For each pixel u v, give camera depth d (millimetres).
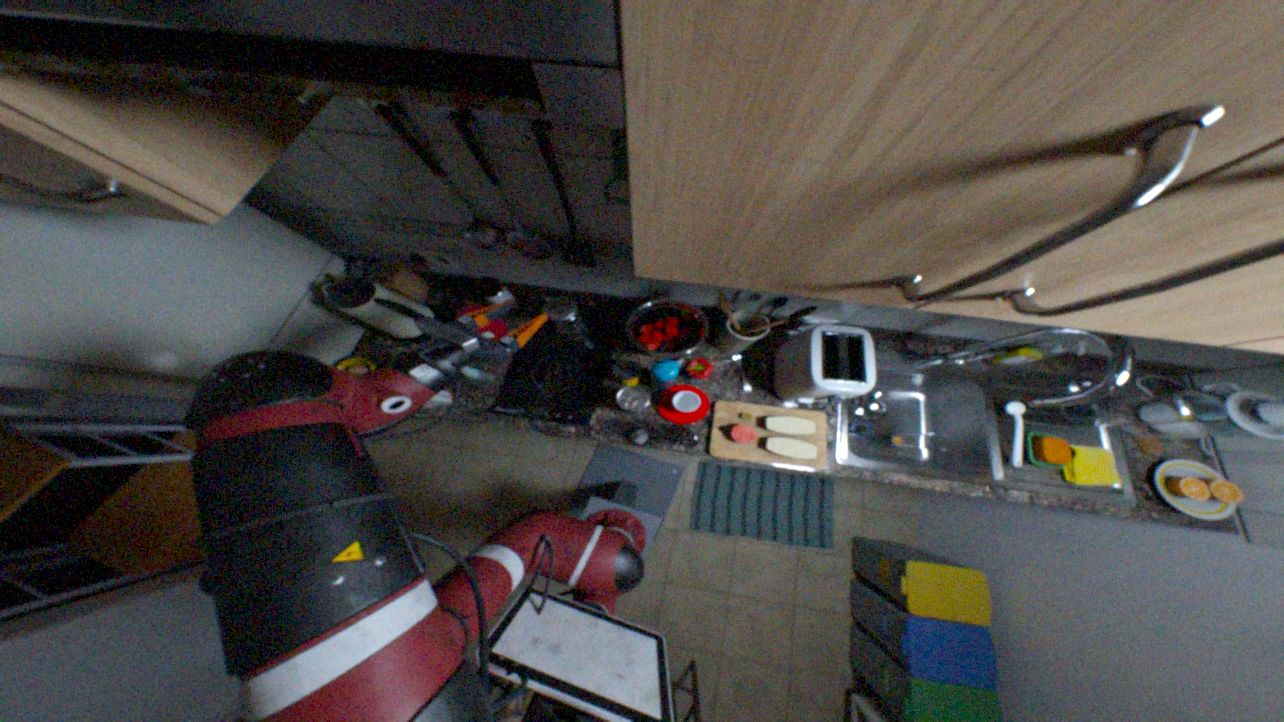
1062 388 833
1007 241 193
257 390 221
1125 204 130
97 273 474
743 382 836
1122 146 132
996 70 114
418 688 168
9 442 825
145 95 269
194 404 212
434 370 395
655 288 803
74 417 1374
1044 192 158
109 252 479
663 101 141
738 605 1416
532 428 805
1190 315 239
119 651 954
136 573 1074
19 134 227
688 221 216
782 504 1553
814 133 145
